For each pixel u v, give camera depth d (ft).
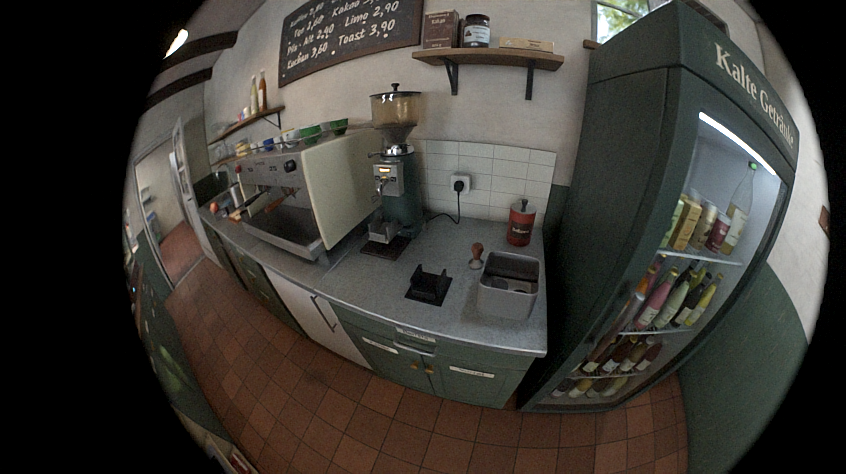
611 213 1.491
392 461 2.120
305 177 1.835
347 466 1.743
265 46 2.254
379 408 3.044
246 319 3.728
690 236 1.191
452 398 3.108
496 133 2.843
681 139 0.719
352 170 2.554
